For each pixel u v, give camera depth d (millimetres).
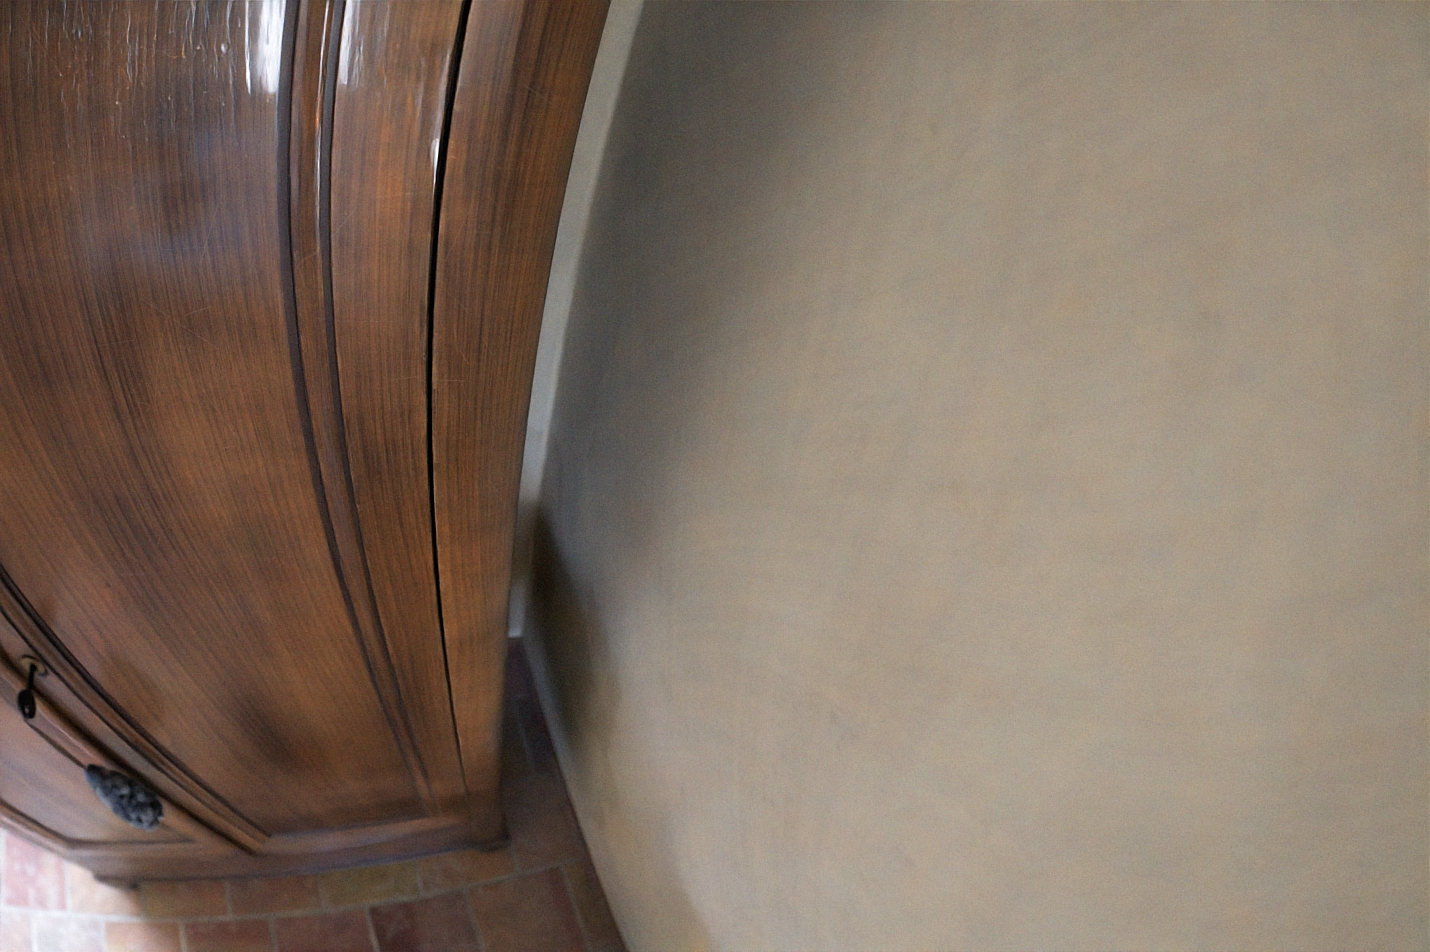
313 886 975
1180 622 196
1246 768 158
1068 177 225
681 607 641
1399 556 107
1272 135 132
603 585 883
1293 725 142
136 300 202
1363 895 88
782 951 491
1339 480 132
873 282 354
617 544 811
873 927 371
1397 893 73
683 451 609
